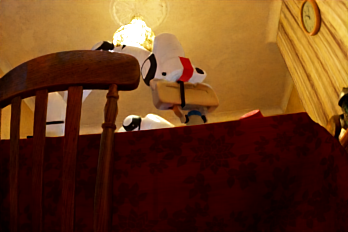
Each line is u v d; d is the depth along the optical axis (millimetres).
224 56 2896
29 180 484
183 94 697
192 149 514
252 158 485
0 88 492
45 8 2181
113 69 464
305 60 1956
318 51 1700
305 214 431
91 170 496
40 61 483
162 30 2564
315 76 1808
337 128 667
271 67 3073
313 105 1896
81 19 2352
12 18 2184
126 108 3500
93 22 2400
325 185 438
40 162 406
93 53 479
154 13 2378
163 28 2546
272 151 492
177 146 521
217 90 3341
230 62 2973
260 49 2840
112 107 430
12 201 382
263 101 3592
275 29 2555
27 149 538
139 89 3223
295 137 510
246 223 428
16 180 400
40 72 469
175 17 2454
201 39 2690
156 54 797
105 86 457
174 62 741
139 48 1012
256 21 2538
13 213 371
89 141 544
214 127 543
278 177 468
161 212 433
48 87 454
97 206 353
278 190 462
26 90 457
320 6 1540
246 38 2709
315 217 419
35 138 424
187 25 2539
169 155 509
